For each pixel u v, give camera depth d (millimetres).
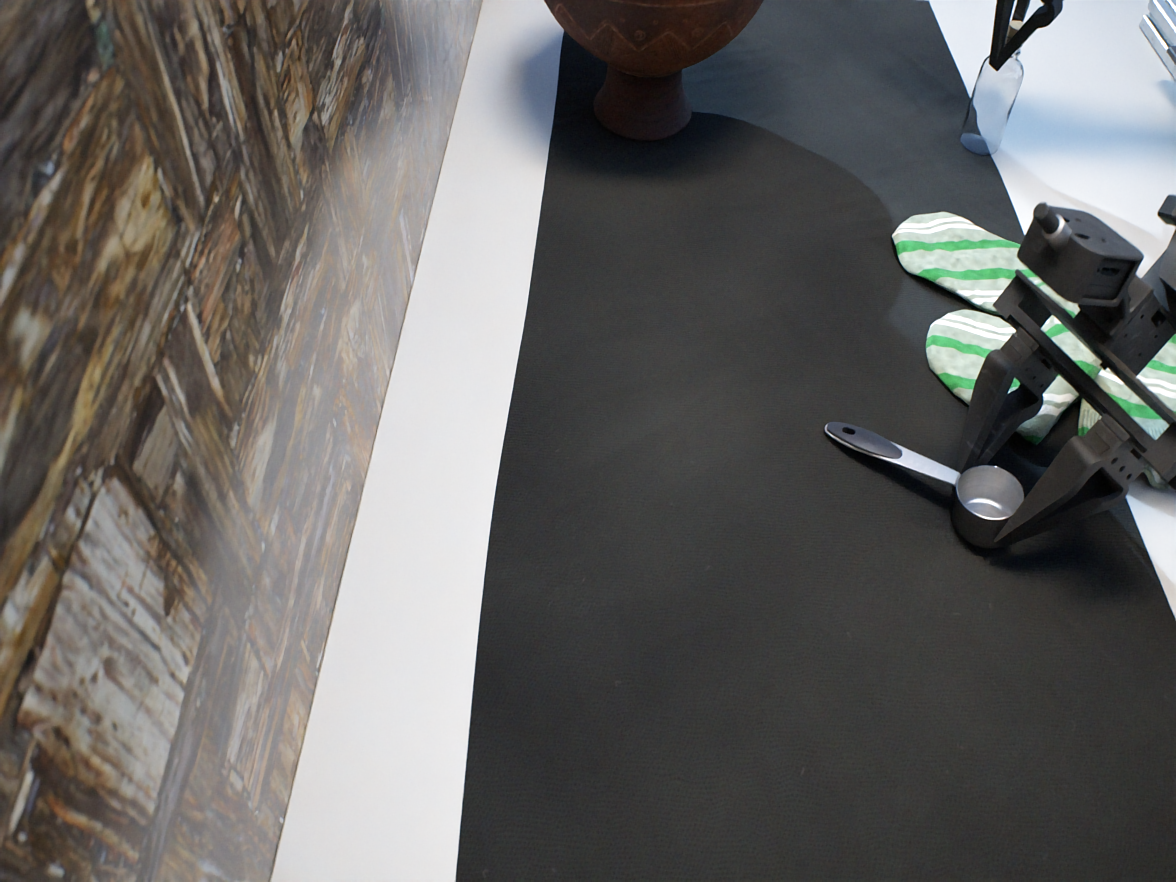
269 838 435
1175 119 875
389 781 468
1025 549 563
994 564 556
